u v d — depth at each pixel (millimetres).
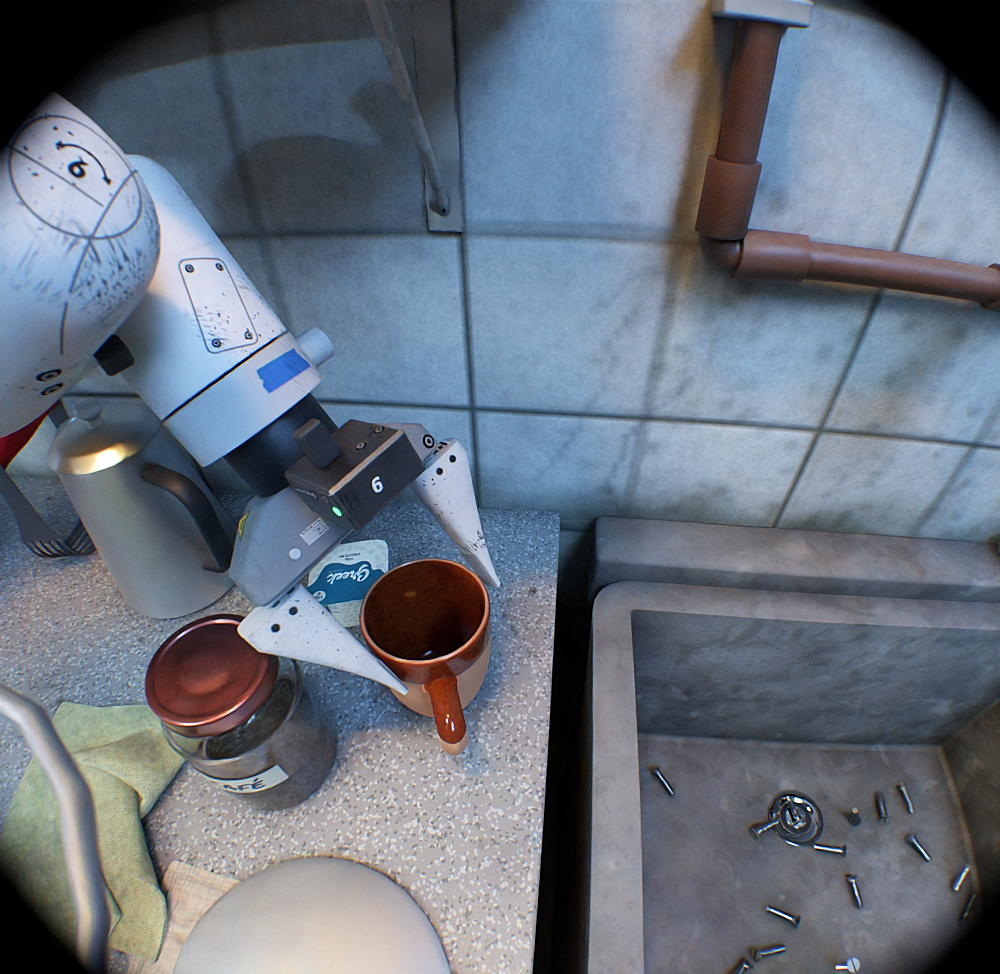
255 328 234
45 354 150
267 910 299
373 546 450
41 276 125
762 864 564
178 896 306
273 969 276
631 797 385
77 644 437
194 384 223
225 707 267
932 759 636
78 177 128
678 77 288
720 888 549
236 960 278
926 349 387
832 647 517
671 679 582
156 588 431
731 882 552
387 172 343
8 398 165
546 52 286
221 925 291
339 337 436
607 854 358
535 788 363
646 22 269
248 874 320
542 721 397
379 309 415
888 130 289
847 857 562
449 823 347
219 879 315
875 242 339
